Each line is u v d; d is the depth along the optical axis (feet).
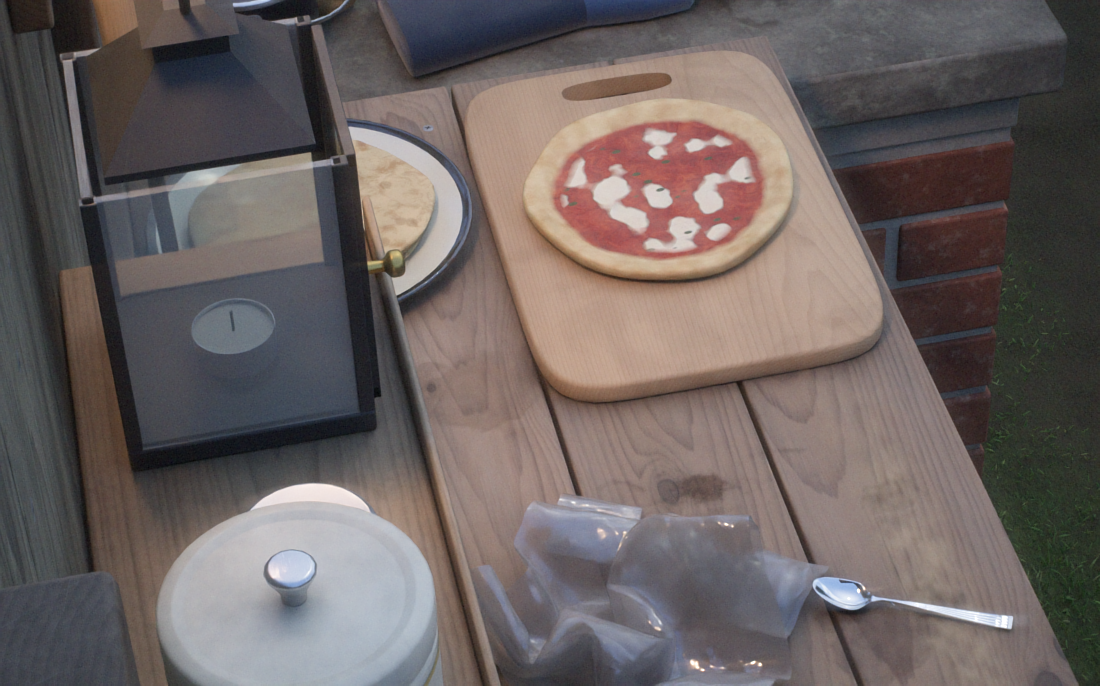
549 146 6.469
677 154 6.460
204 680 2.969
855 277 6.133
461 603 3.633
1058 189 11.026
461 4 7.361
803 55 7.329
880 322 6.023
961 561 5.531
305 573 3.013
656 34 7.428
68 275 4.175
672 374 5.912
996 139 7.655
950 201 7.754
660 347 5.978
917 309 8.010
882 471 5.738
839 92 7.308
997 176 7.729
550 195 6.357
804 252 6.206
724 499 5.694
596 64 6.887
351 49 7.429
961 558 5.538
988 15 7.441
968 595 5.459
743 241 6.169
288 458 3.849
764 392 5.937
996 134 7.642
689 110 6.564
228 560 3.108
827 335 5.988
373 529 3.133
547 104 6.672
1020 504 9.677
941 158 7.639
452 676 3.527
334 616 3.034
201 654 3.000
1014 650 5.343
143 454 3.818
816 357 5.965
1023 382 10.161
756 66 6.760
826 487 5.708
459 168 6.583
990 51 7.332
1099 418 9.998
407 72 7.337
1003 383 10.161
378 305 4.093
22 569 2.485
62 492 3.378
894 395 5.914
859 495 5.686
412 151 6.553
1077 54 11.728
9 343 2.836
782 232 6.264
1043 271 10.641
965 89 7.396
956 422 8.361
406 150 6.559
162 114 3.543
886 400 5.903
